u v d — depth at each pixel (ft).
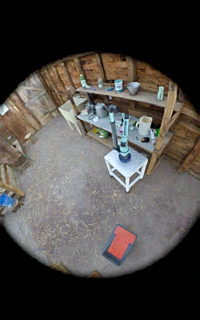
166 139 4.202
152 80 3.656
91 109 6.919
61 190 7.082
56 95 11.791
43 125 12.967
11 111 9.534
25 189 8.060
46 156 9.518
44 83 10.190
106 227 5.153
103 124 5.853
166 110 2.597
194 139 4.067
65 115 8.139
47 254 5.013
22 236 5.916
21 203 7.154
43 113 12.139
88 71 5.650
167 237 4.138
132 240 3.288
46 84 10.520
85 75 6.097
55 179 7.728
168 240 4.049
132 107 5.234
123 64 3.920
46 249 5.188
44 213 6.473
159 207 4.959
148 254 3.992
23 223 6.438
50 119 13.192
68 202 6.459
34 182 8.188
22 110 10.342
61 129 11.335
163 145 4.090
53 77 8.935
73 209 6.137
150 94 3.764
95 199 6.115
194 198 4.600
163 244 4.028
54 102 12.260
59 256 4.850
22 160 10.385
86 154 8.245
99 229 5.173
